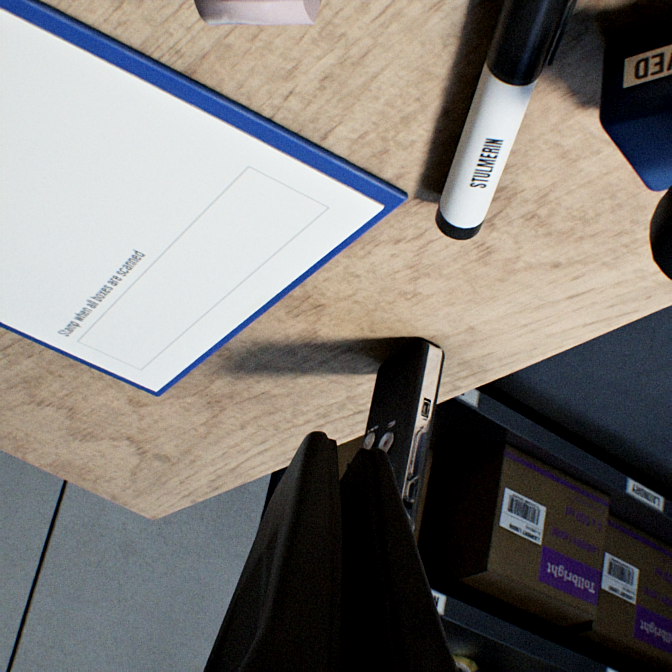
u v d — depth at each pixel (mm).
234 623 131
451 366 563
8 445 745
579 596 2255
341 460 2230
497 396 2432
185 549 1720
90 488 777
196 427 669
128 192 488
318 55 409
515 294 505
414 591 121
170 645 1659
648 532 2498
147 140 458
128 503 785
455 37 390
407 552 124
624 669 2488
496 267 492
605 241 463
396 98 420
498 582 2192
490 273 496
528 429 2262
